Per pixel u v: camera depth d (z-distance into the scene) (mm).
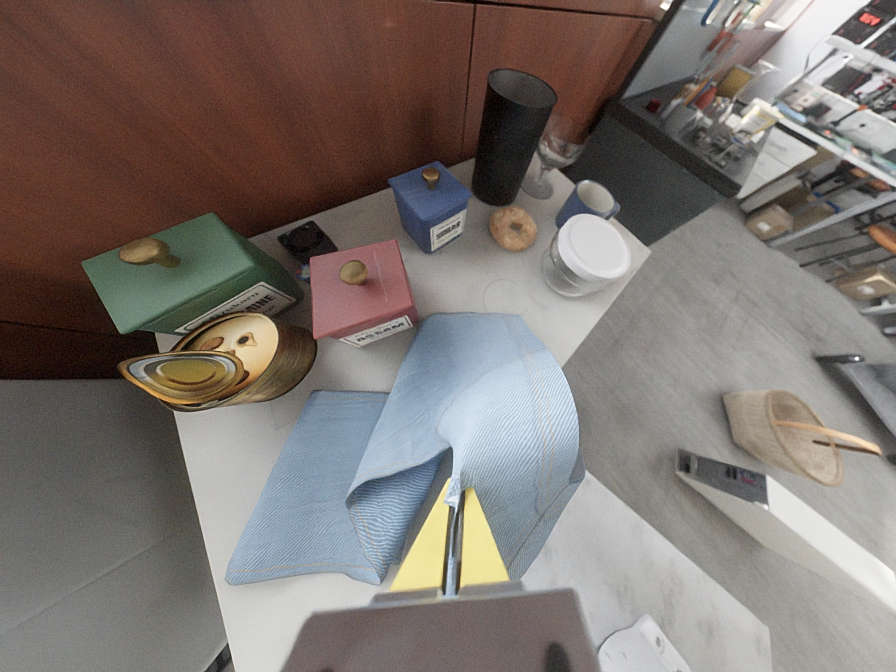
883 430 1299
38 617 160
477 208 426
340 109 288
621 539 366
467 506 97
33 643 154
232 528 183
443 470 229
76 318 267
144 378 154
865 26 1438
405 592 70
